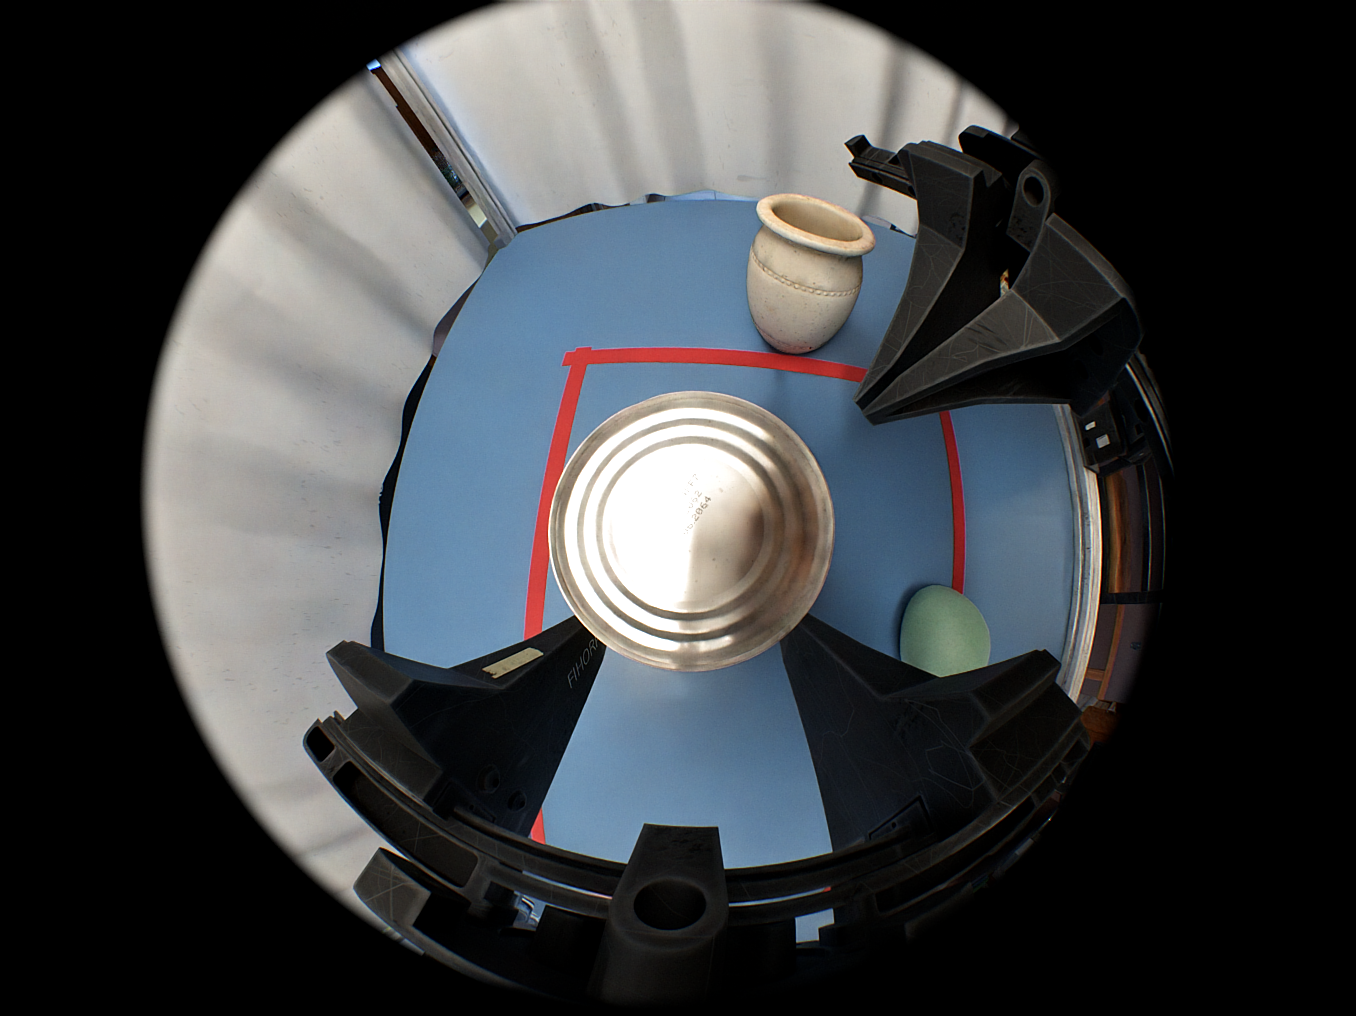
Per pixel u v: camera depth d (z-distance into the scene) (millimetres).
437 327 521
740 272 209
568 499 81
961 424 151
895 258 191
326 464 161
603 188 245
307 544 129
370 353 186
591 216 271
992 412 144
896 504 153
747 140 158
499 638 178
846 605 147
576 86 87
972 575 129
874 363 61
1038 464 122
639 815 133
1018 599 109
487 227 336
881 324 178
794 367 182
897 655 132
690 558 73
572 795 143
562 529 80
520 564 186
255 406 70
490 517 198
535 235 283
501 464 205
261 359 63
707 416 80
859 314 183
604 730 154
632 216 256
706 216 237
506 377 224
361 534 193
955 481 145
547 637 68
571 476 83
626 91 108
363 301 150
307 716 81
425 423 235
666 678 157
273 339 71
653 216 250
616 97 115
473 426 219
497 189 228
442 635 186
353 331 155
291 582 108
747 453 76
